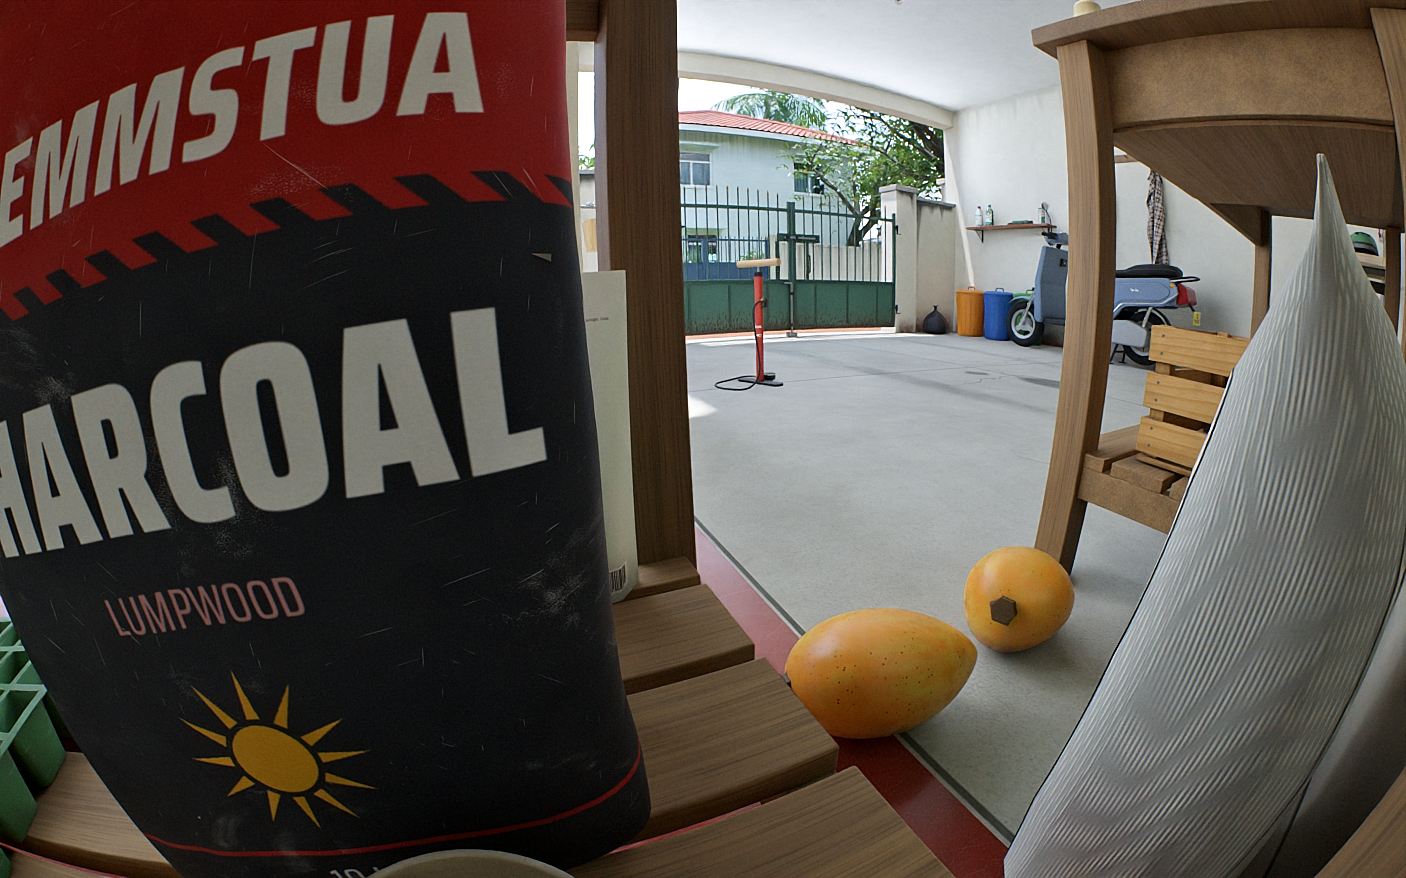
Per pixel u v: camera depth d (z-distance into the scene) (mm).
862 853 177
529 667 136
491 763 137
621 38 300
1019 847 277
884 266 5419
